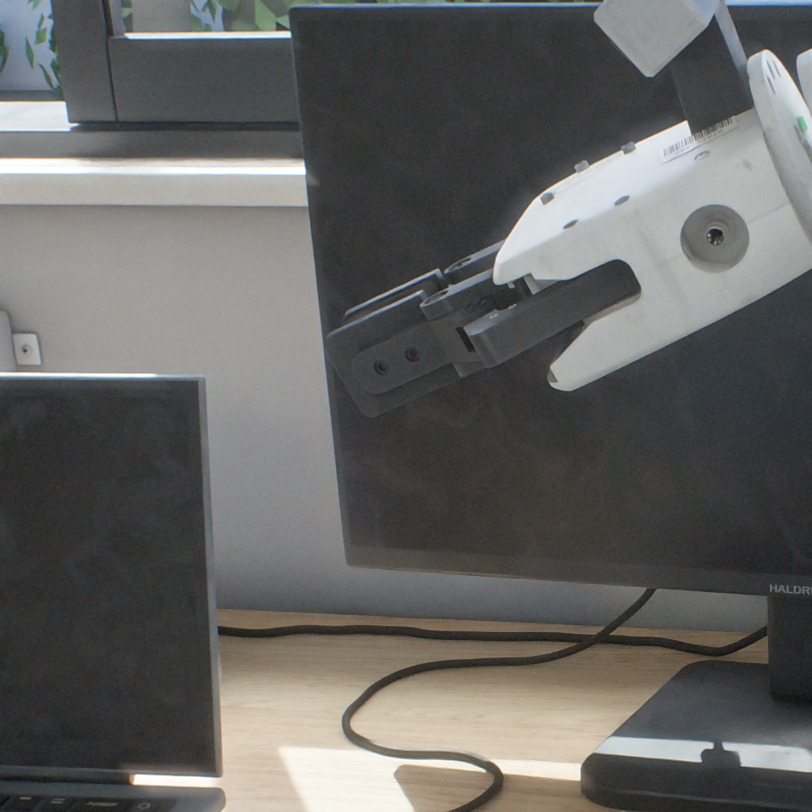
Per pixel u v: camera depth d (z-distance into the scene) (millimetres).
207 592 1069
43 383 1060
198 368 1327
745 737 1134
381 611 1371
